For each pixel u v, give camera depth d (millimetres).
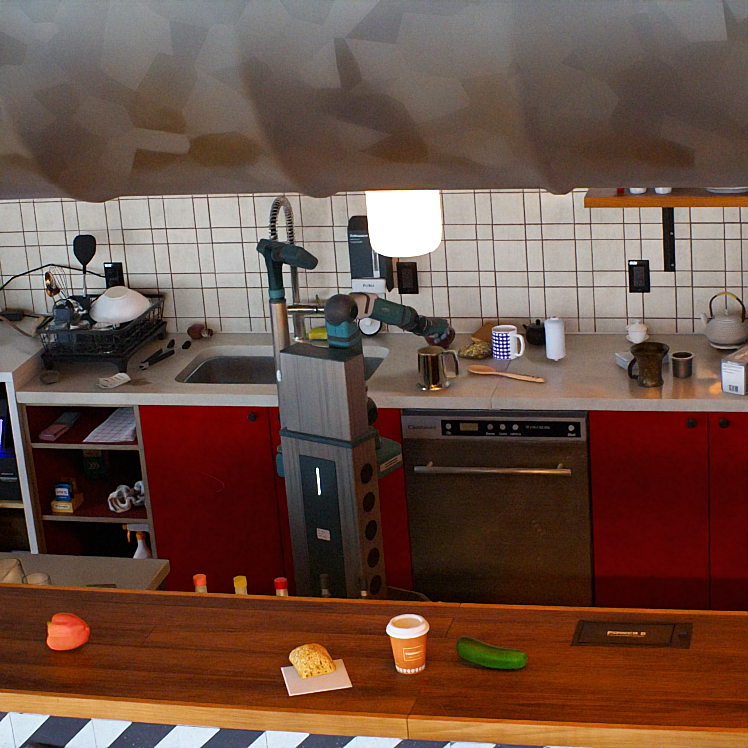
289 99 845
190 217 6729
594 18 783
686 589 6052
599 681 3692
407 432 6087
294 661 3835
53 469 6650
